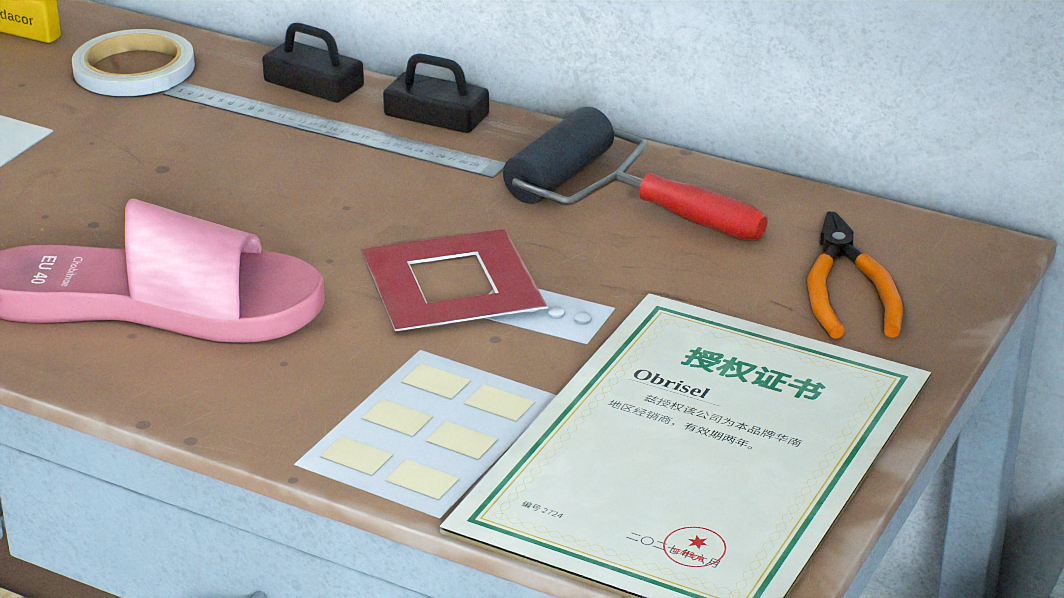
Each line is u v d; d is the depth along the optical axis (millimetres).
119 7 1979
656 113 1751
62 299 1512
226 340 1499
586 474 1368
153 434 1413
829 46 1645
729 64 1696
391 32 1841
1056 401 1703
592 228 1631
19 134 1754
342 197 1671
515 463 1378
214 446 1402
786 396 1439
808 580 1290
